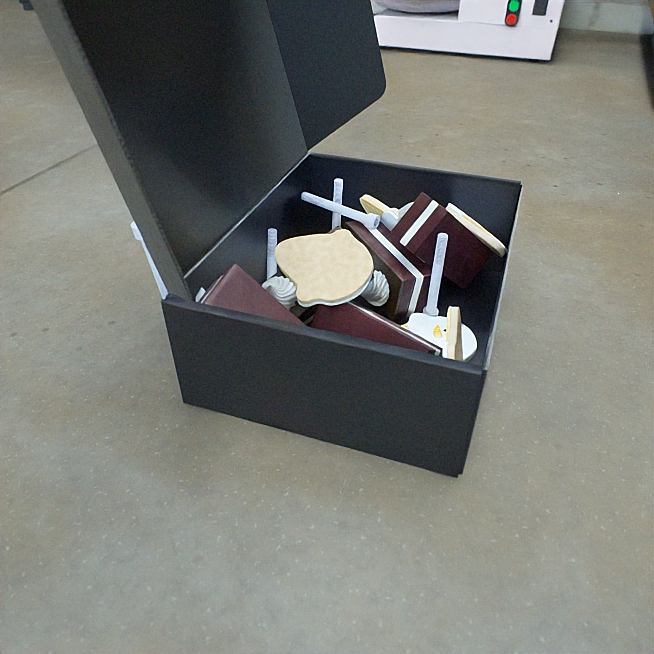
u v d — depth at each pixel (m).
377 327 0.496
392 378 0.407
